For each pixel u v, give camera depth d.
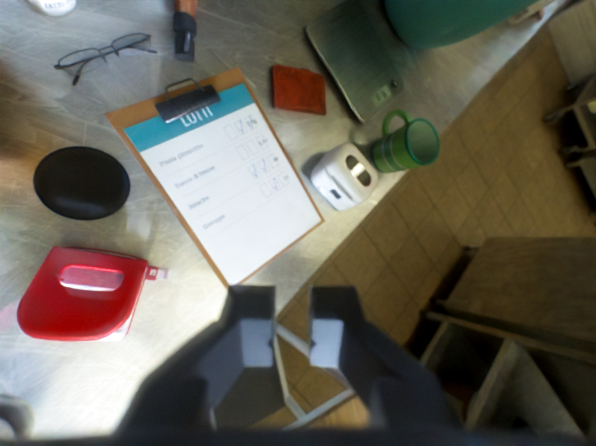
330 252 0.570
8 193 0.367
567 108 2.606
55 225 0.383
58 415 0.375
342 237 0.585
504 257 1.820
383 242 1.812
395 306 1.822
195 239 0.454
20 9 0.385
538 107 2.751
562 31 2.842
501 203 2.409
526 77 2.685
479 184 2.293
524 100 2.652
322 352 0.082
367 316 1.718
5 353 0.358
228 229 0.477
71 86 0.401
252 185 0.500
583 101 2.525
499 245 1.924
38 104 0.385
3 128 0.369
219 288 0.469
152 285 0.427
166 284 0.435
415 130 0.589
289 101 0.536
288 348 1.478
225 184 0.479
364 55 0.618
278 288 0.515
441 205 2.079
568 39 2.850
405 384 0.059
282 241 0.519
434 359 1.635
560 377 1.505
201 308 0.455
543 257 1.657
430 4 0.566
